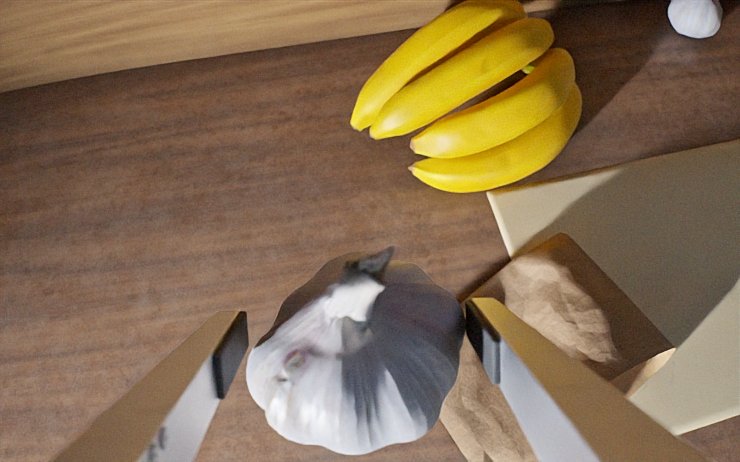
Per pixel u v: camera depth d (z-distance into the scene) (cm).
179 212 46.7
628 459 7.8
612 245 42.9
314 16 52.3
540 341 12.6
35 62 52.2
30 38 49.6
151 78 54.0
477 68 40.9
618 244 42.9
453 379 14.7
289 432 14.3
